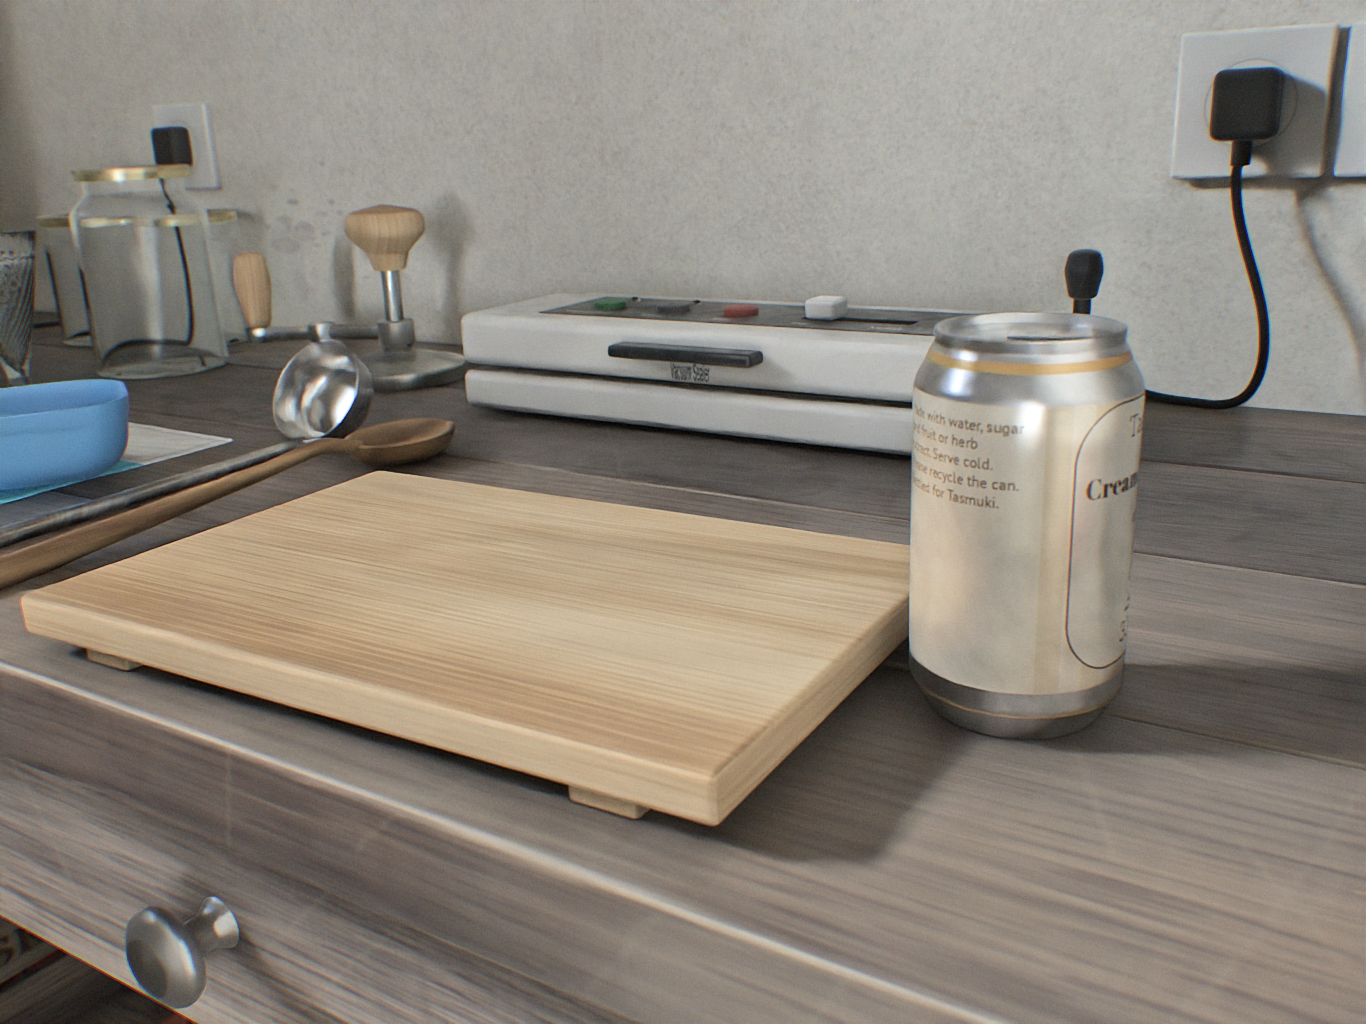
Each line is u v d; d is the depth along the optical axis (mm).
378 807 355
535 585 448
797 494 627
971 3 803
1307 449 669
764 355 700
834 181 889
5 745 473
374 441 735
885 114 855
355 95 1117
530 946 335
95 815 509
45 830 538
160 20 1230
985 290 851
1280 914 288
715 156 935
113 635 435
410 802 352
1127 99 769
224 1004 494
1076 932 285
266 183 1212
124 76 1284
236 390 950
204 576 472
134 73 1274
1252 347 769
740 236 943
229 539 515
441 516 534
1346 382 746
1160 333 796
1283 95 713
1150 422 740
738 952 293
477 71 1035
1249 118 704
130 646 431
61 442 673
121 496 646
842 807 340
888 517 588
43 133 1387
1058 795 342
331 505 557
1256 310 724
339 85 1124
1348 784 342
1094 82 776
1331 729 372
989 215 835
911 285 879
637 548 483
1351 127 699
